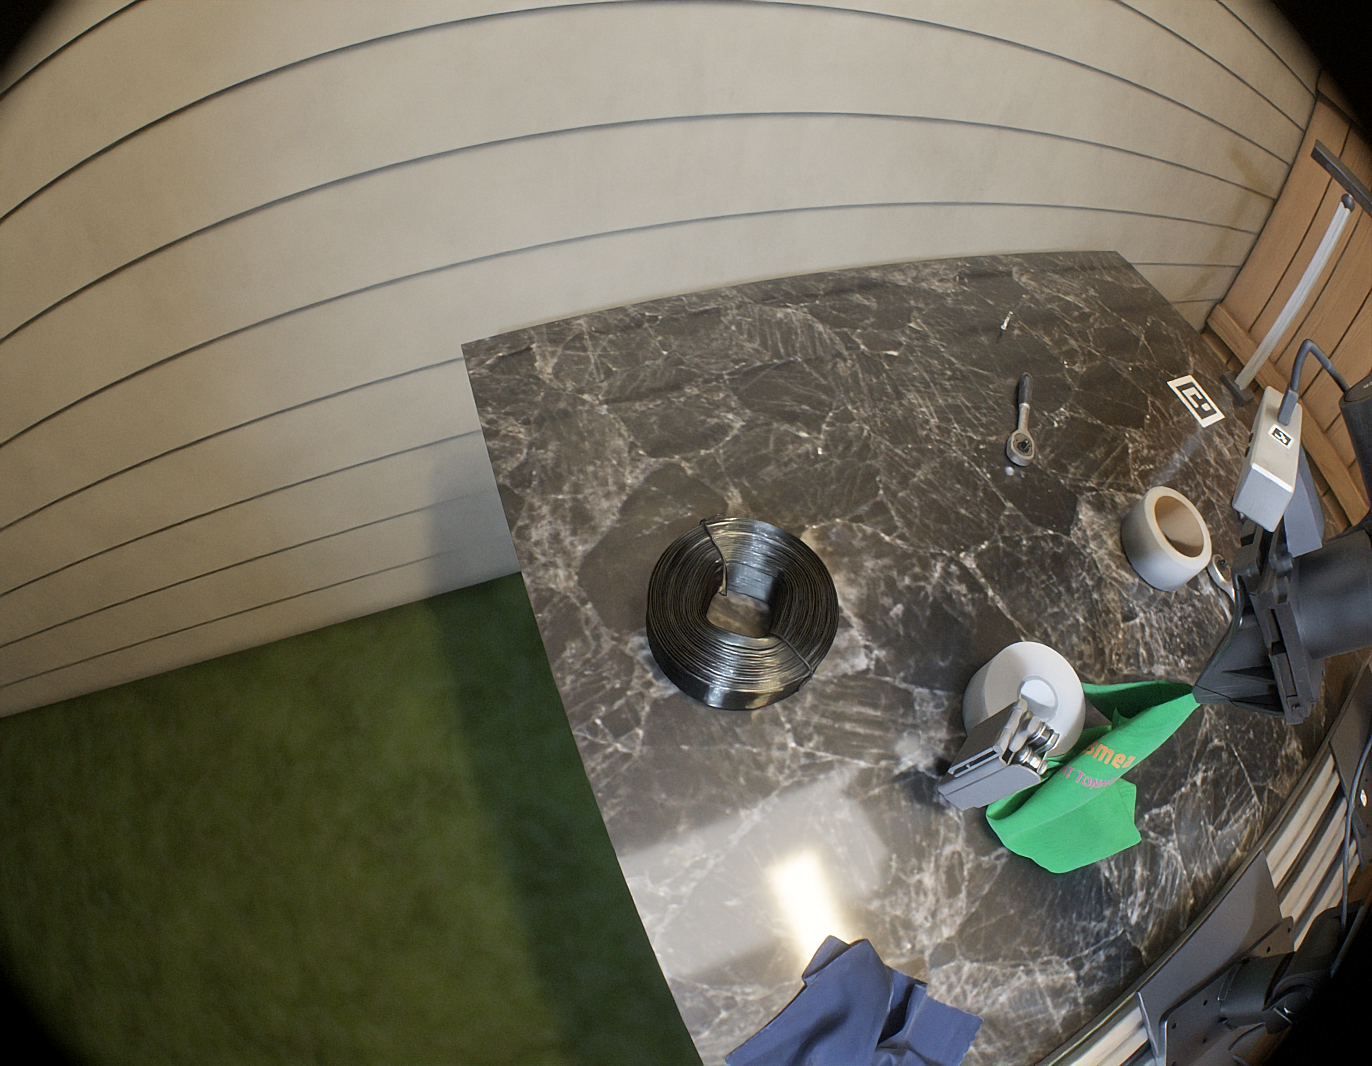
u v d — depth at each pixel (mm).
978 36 636
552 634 478
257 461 838
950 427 617
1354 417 146
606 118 630
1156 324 786
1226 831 376
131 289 538
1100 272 849
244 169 506
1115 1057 252
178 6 318
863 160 785
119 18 284
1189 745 428
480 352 646
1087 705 454
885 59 650
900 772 427
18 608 791
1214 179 990
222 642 1155
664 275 857
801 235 874
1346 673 454
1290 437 185
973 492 572
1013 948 348
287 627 1202
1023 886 374
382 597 1245
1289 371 1291
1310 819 330
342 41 444
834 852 395
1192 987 267
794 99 675
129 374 616
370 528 1067
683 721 446
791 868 389
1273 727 428
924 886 380
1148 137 844
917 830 403
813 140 739
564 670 463
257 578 1046
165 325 598
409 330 777
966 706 448
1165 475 605
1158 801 402
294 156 524
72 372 563
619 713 447
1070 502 572
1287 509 191
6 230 368
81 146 366
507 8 483
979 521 553
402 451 952
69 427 619
